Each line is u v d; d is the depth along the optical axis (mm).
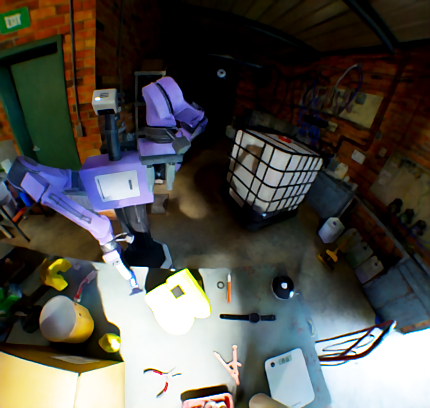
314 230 2259
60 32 409
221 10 1559
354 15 700
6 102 536
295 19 1316
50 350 187
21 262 343
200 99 6000
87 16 408
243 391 267
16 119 701
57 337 204
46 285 371
